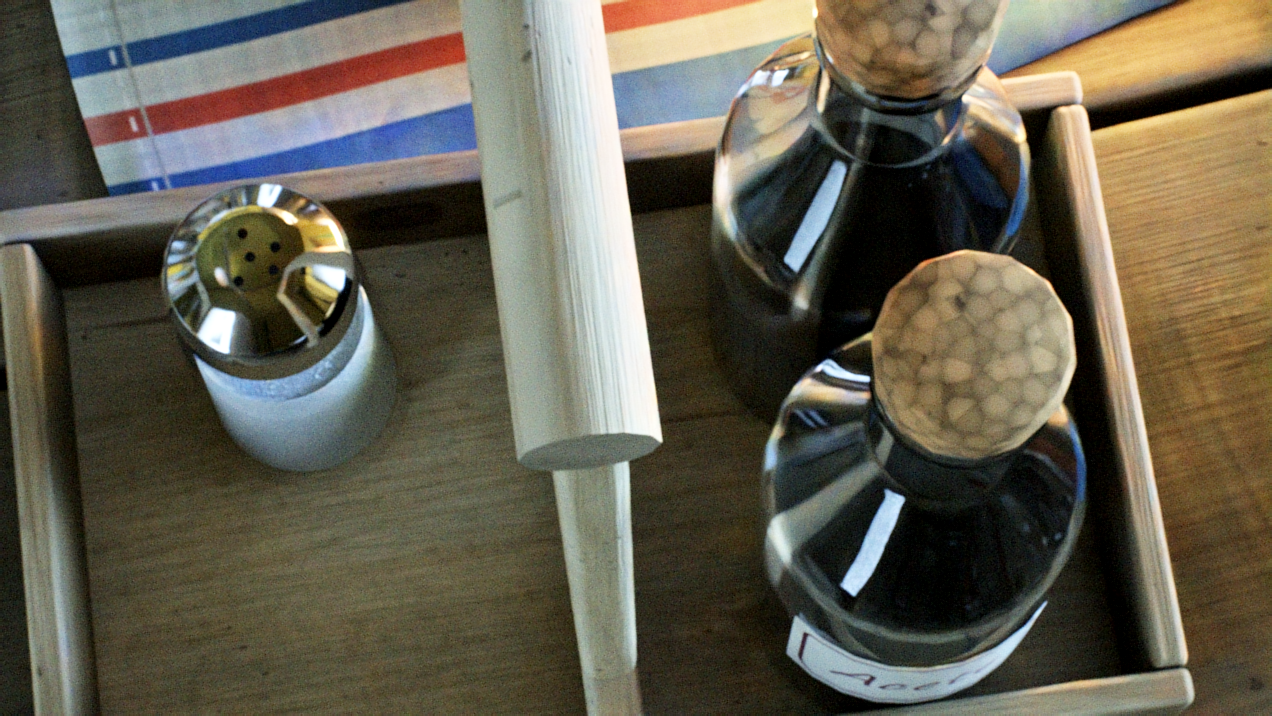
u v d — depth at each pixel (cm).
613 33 63.0
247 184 52.8
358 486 59.6
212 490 59.6
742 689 58.5
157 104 62.7
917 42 42.7
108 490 59.7
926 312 41.7
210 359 52.5
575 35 38.2
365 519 59.5
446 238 61.0
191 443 59.9
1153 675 55.1
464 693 58.5
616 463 38.2
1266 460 60.5
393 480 59.7
